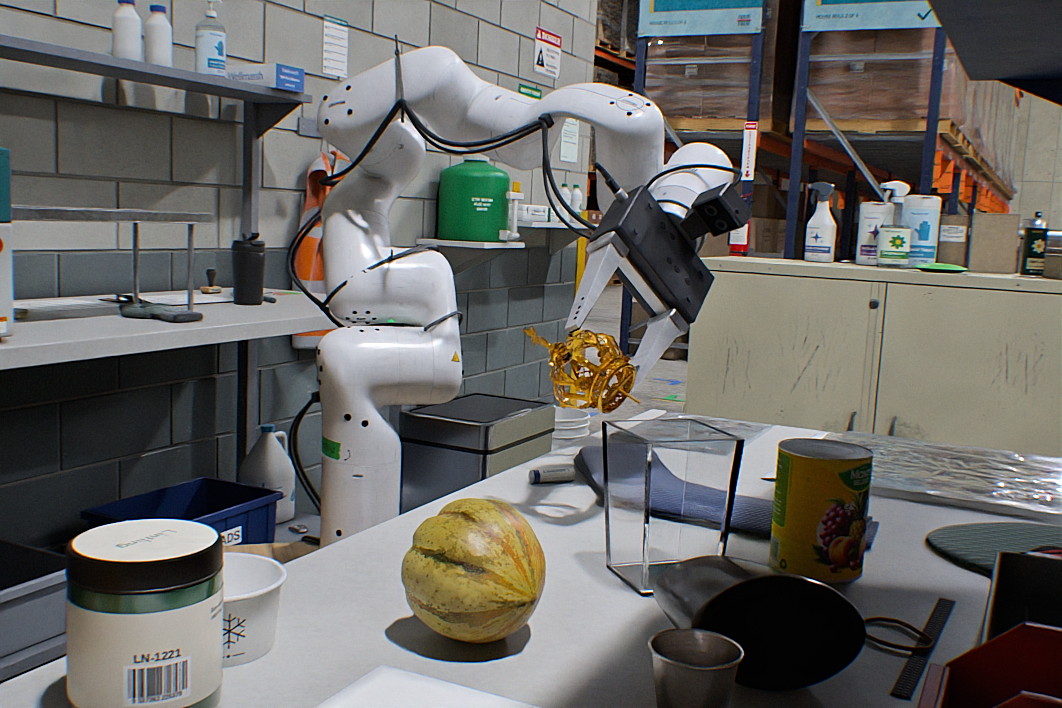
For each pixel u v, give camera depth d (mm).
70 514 2940
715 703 546
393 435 1253
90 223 2901
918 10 7796
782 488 851
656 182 1122
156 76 2754
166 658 542
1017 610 782
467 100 1247
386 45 4067
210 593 560
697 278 1056
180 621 544
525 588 656
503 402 3090
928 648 705
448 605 644
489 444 2757
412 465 2867
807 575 837
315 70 3699
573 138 5697
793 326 3303
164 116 3102
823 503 827
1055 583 791
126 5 2755
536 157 1243
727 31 8439
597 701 610
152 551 548
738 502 987
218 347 3405
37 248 2757
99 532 575
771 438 1395
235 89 2980
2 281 1898
